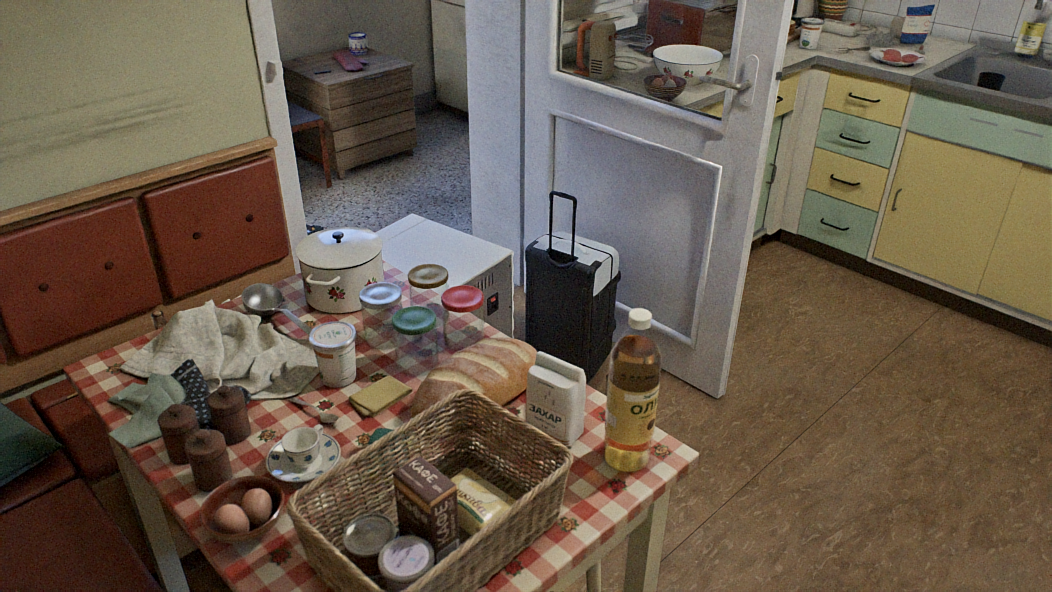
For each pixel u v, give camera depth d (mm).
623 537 1377
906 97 2880
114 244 1968
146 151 2003
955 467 2389
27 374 1975
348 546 1132
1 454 1676
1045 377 2756
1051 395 2675
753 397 2658
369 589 989
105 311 2018
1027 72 2937
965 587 2030
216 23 2002
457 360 1447
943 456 2428
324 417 1442
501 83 2870
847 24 3267
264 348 1612
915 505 2261
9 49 1718
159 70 1950
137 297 2063
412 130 4292
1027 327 2934
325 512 1167
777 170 3272
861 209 3162
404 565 1079
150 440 1389
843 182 3138
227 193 2126
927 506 2258
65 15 1766
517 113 2867
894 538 2162
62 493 1676
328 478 1149
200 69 2018
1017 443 2478
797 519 2216
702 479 2342
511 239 3163
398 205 3859
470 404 1393
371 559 1123
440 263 2326
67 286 1928
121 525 1871
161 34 1921
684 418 2568
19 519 1617
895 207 3068
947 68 2923
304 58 4181
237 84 2101
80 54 1816
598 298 2542
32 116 1797
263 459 1357
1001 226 2831
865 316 3069
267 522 1174
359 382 1533
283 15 4080
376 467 1218
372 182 4081
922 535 2171
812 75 3104
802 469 2379
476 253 2377
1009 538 2164
